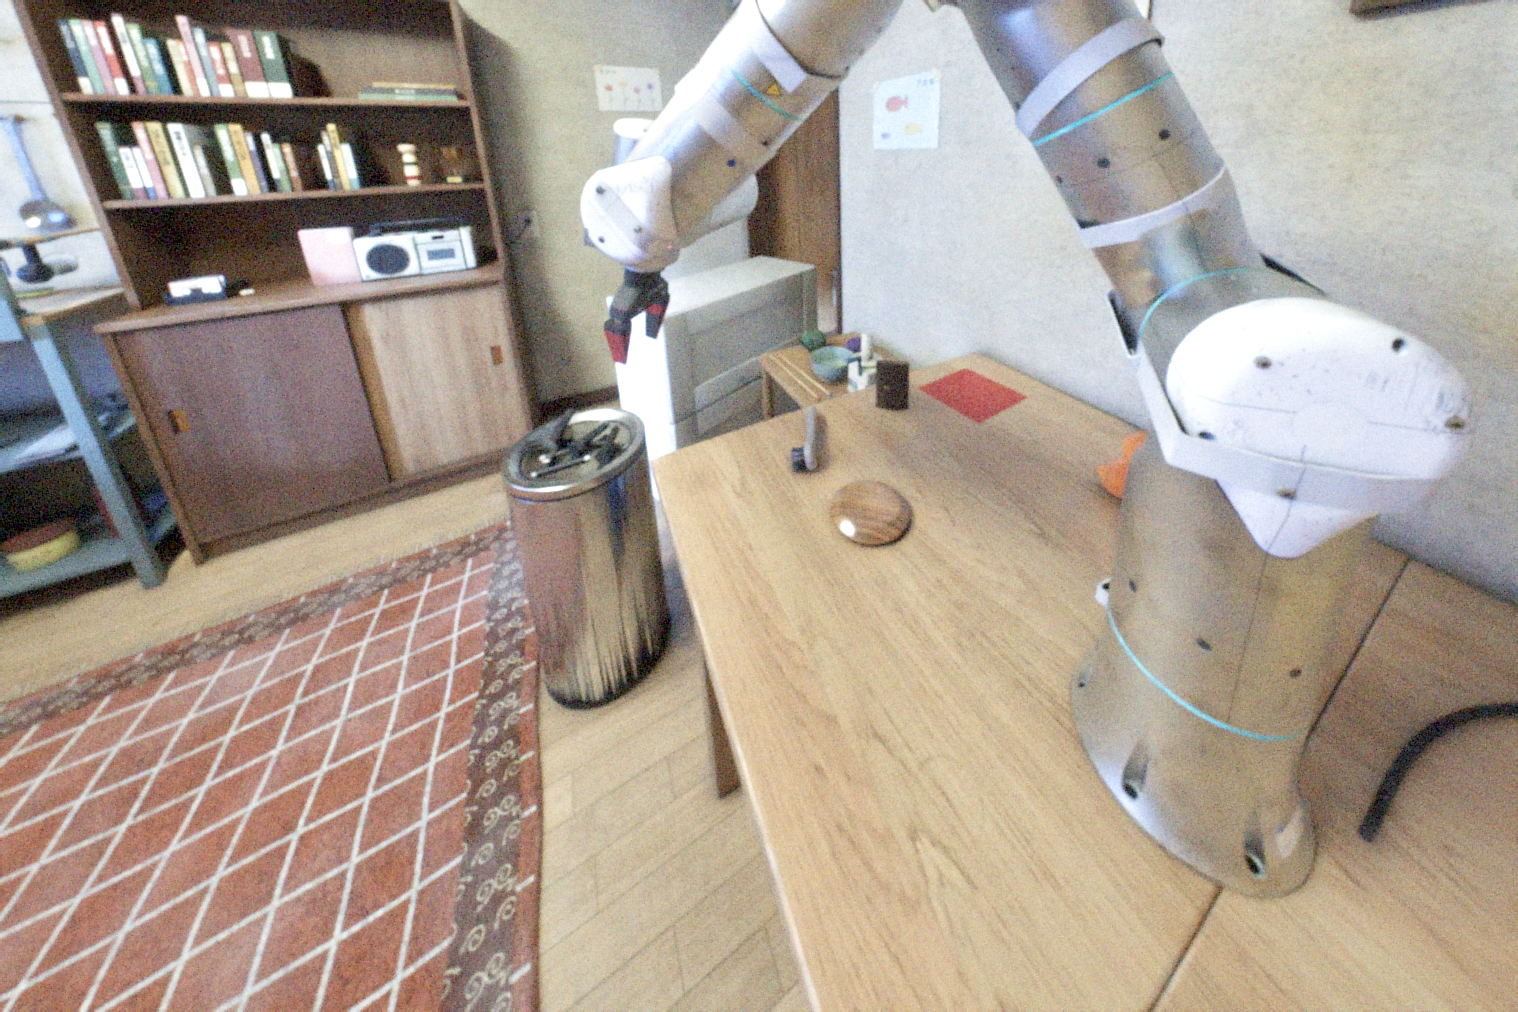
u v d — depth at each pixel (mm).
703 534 617
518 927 750
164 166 1360
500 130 1932
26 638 1238
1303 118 599
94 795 921
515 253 2041
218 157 1450
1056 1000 276
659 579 1150
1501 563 510
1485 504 514
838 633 487
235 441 1439
